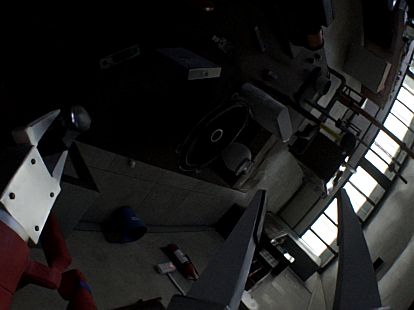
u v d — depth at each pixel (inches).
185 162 22.23
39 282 7.15
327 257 253.70
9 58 10.64
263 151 33.63
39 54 11.91
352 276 2.92
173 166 27.61
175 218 116.86
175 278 84.84
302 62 30.47
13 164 7.39
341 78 43.66
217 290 3.77
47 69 12.92
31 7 9.53
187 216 123.38
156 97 20.12
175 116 22.89
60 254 25.49
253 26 20.48
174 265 92.23
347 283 2.87
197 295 3.80
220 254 4.43
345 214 4.02
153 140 23.15
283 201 248.73
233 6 18.06
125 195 83.33
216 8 17.35
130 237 85.87
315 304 138.37
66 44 12.70
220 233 153.27
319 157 141.92
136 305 56.40
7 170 7.14
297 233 245.61
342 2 87.47
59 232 28.68
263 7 19.88
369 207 237.19
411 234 100.89
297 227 250.03
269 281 132.16
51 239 26.62
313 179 186.35
